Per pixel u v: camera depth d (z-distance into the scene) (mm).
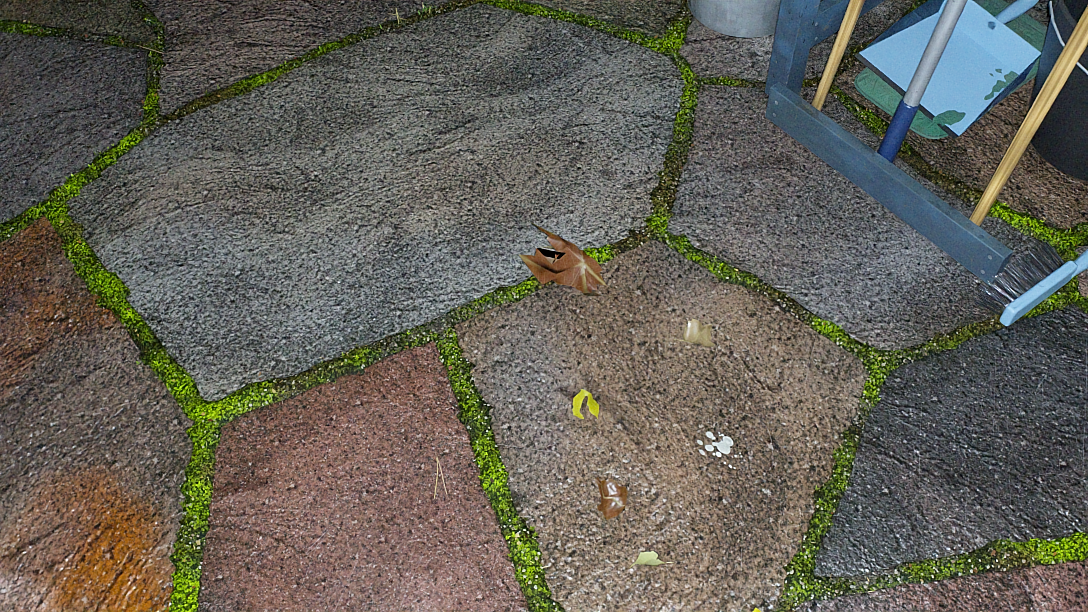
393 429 1507
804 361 1554
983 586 1351
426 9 2026
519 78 1913
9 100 1922
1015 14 1851
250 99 1902
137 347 1600
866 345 1565
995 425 1485
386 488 1455
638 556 1387
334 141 1835
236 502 1449
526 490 1445
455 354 1575
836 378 1535
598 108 1864
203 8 2055
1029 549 1376
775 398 1519
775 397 1520
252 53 1975
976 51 1875
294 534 1420
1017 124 1818
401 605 1359
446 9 2029
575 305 1622
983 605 1337
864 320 1593
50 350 1600
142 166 1815
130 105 1904
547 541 1403
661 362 1559
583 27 1989
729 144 1807
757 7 1890
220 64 1960
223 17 2037
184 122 1873
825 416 1500
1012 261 1649
